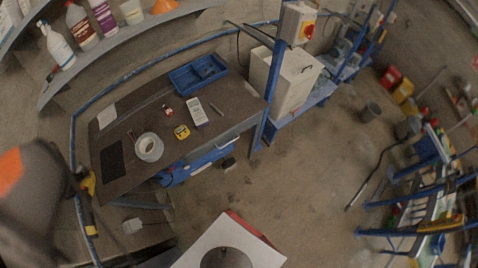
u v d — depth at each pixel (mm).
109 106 750
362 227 1184
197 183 1445
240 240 590
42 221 58
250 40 1121
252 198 1391
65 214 296
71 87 506
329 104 1941
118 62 643
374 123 1823
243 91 820
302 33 460
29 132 231
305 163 1555
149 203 953
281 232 1234
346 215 1271
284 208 1343
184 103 779
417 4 833
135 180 582
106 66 604
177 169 1121
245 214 1319
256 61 1055
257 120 842
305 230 1232
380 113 1582
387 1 1334
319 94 1464
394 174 1417
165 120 729
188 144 673
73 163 457
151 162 626
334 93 2047
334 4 1204
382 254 956
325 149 1631
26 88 219
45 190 86
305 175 1495
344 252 1076
